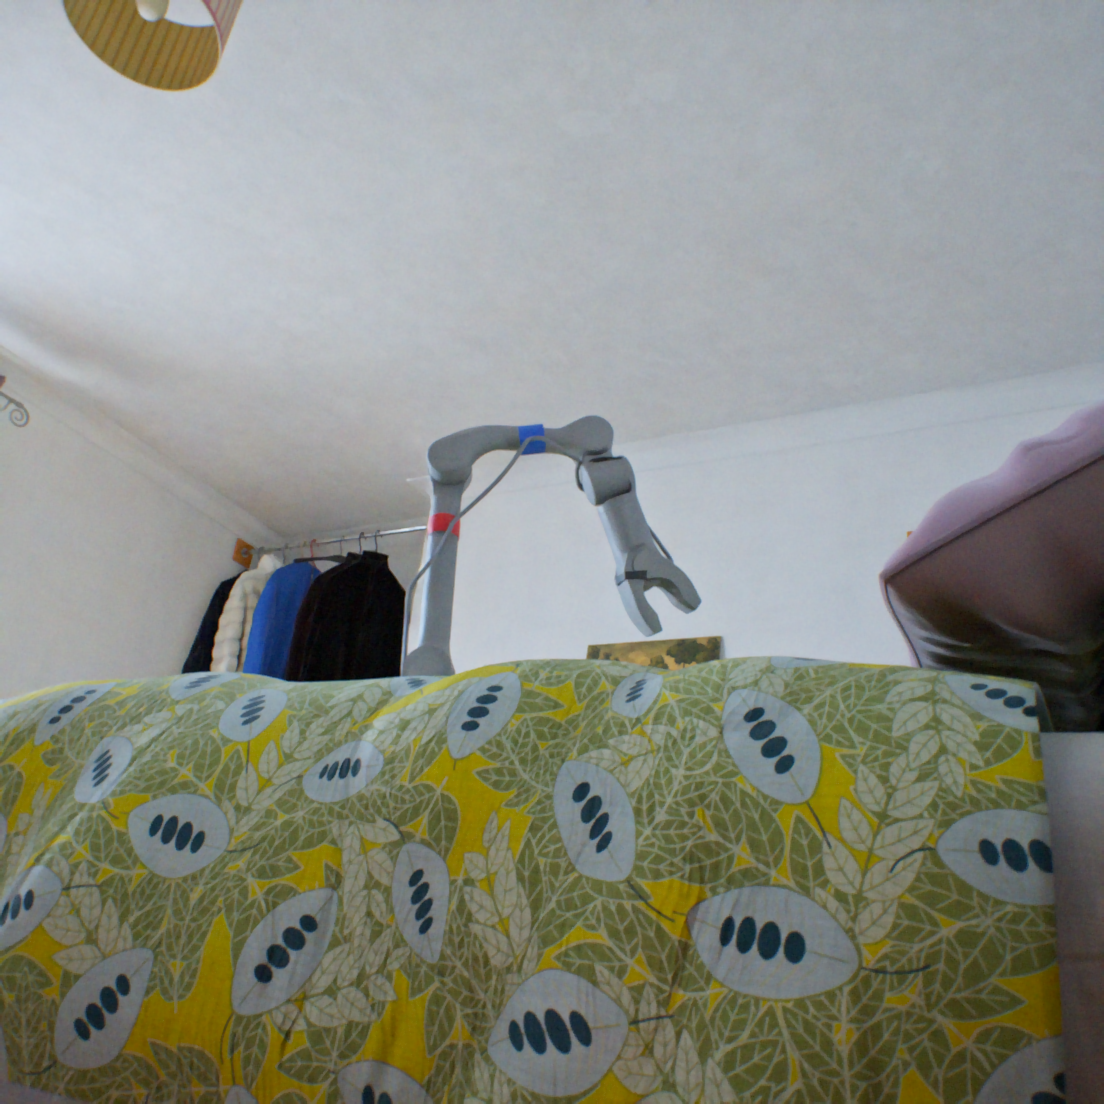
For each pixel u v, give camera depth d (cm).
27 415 380.2
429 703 65.7
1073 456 61.4
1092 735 54.9
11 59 253.4
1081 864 48.2
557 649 372.0
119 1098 60.1
